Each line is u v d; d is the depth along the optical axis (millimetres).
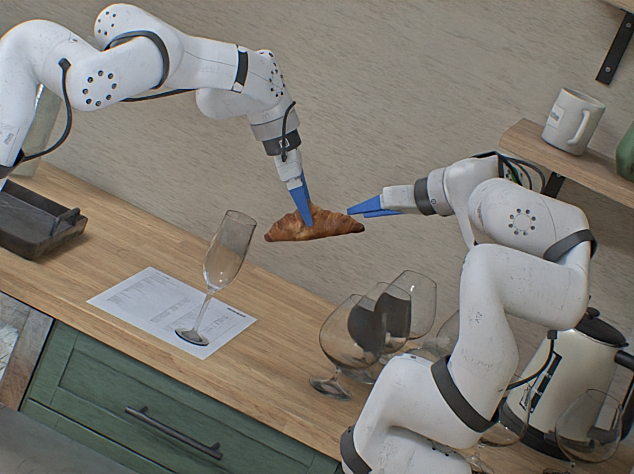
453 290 3418
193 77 2790
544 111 3318
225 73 2799
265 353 3062
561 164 3104
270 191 3473
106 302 2984
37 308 2938
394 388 2476
